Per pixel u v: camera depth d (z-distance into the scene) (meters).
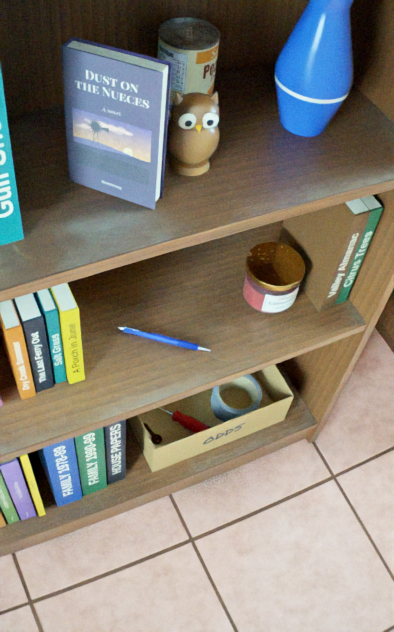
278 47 0.912
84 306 1.064
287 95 0.776
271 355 1.032
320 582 1.240
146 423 1.330
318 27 0.706
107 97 0.632
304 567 1.258
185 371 1.003
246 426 1.294
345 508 1.341
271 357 1.029
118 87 0.617
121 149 0.676
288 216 0.754
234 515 1.319
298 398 1.394
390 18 0.798
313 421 1.362
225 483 1.361
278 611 1.201
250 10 0.841
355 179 0.783
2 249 0.676
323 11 0.693
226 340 1.043
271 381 1.358
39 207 0.716
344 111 0.871
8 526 1.180
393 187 0.801
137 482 1.255
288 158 0.797
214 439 1.274
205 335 1.046
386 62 0.837
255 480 1.369
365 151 0.820
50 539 1.257
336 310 1.096
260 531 1.301
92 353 1.011
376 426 1.466
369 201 0.940
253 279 1.026
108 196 0.733
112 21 0.771
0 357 0.994
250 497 1.345
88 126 0.670
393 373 1.557
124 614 1.180
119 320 1.052
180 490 1.345
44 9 0.719
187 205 0.733
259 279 1.017
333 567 1.260
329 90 0.749
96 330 1.038
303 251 1.078
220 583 1.230
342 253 0.974
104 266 0.683
